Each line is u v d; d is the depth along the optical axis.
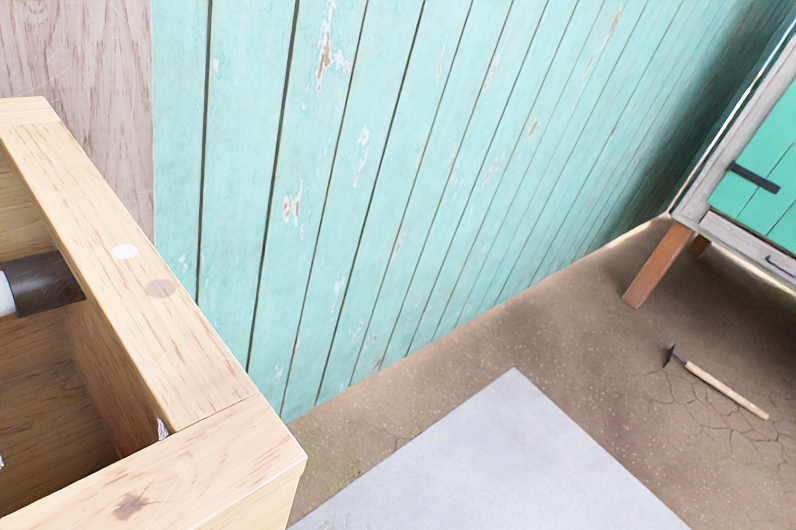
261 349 1.034
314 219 0.907
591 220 2.070
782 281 1.748
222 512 0.171
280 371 1.134
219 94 0.644
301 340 1.119
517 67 1.057
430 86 0.907
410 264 1.249
